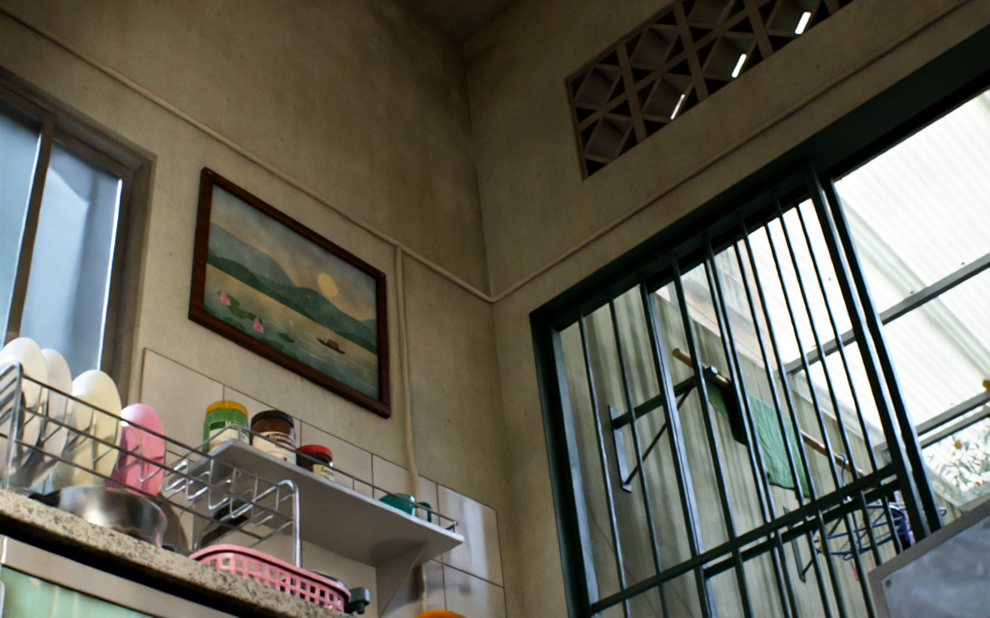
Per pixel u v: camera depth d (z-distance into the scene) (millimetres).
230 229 2743
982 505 1562
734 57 3293
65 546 1350
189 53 2938
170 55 2878
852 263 2839
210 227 2695
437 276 3304
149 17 2883
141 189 2625
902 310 4783
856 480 2505
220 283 2636
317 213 3031
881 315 4837
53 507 1484
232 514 2110
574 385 3578
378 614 2521
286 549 2419
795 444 3721
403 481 2788
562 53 3679
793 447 3700
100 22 2738
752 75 3097
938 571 1593
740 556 2638
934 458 5675
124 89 2698
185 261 2597
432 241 3366
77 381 1952
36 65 2518
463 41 4066
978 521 1561
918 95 2798
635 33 3499
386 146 3416
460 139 3752
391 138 3455
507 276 3445
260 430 2361
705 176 3073
